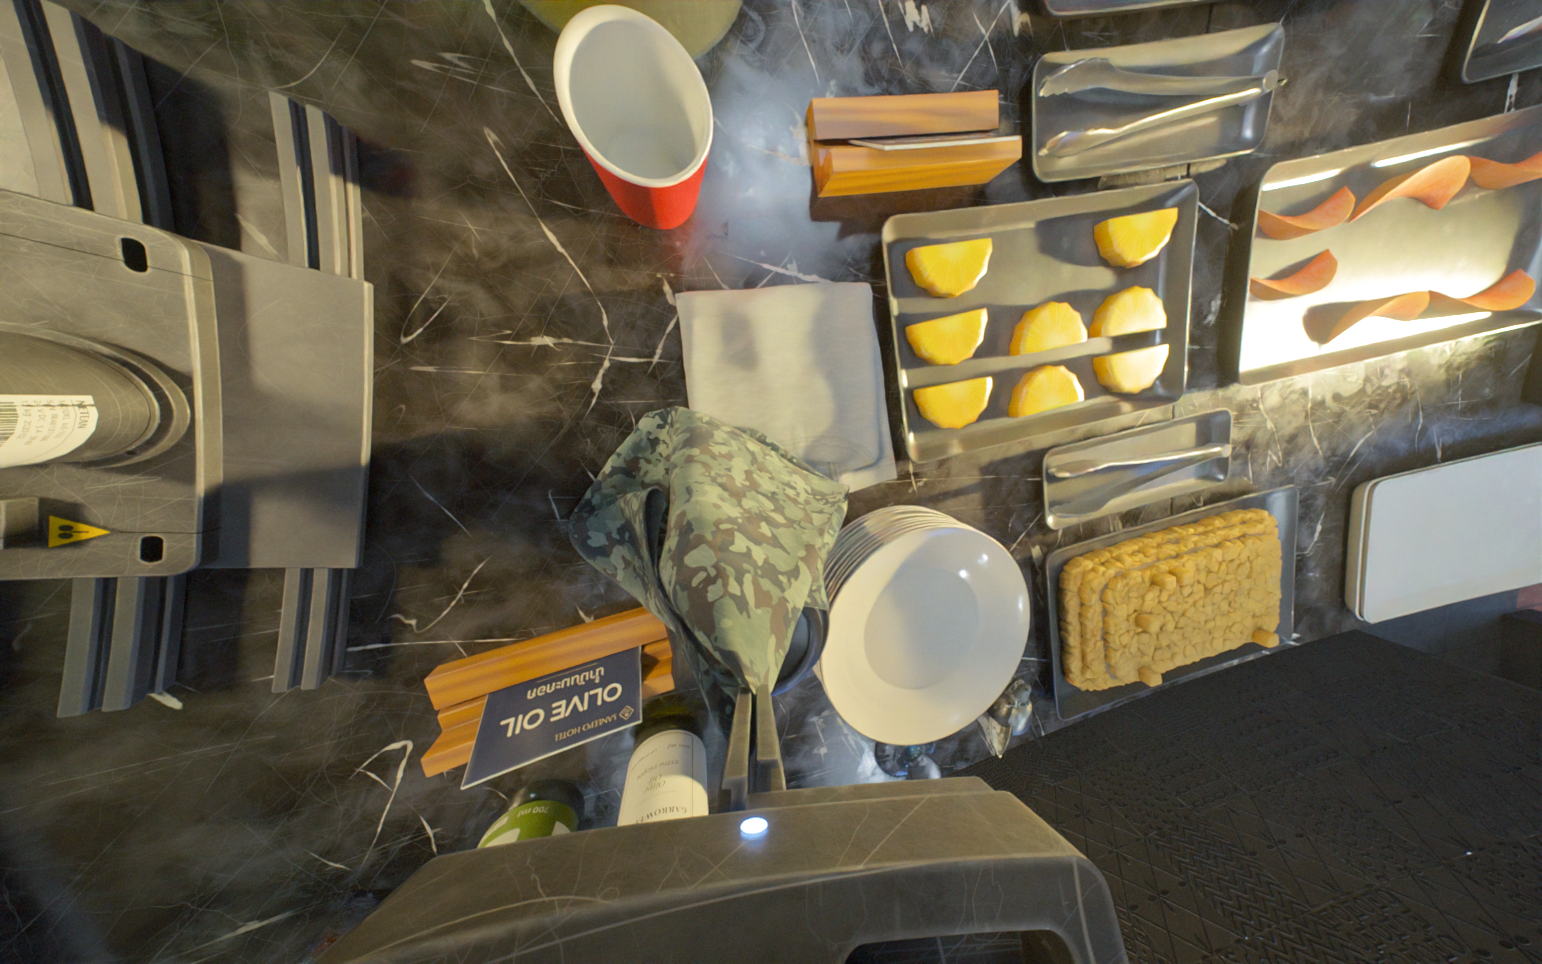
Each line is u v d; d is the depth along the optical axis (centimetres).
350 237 28.7
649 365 34.9
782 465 33.9
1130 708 175.5
